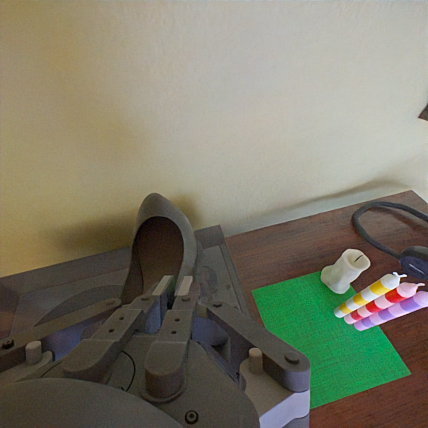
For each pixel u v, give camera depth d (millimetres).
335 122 459
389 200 643
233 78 342
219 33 293
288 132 449
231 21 287
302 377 75
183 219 280
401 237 569
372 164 604
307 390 76
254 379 81
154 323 129
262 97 377
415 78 424
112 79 304
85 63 283
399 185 731
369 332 446
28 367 88
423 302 301
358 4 307
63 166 385
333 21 316
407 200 638
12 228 464
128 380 74
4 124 313
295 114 420
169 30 278
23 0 230
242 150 455
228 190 540
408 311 330
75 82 296
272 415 70
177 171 455
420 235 569
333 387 399
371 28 335
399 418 370
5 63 264
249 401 67
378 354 423
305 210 705
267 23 298
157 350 76
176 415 62
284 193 607
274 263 551
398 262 530
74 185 420
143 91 325
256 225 702
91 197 452
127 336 92
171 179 468
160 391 66
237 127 410
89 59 281
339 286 477
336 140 500
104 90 311
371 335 443
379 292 341
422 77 426
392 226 590
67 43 264
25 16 239
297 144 480
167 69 311
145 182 457
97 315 114
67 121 331
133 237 267
